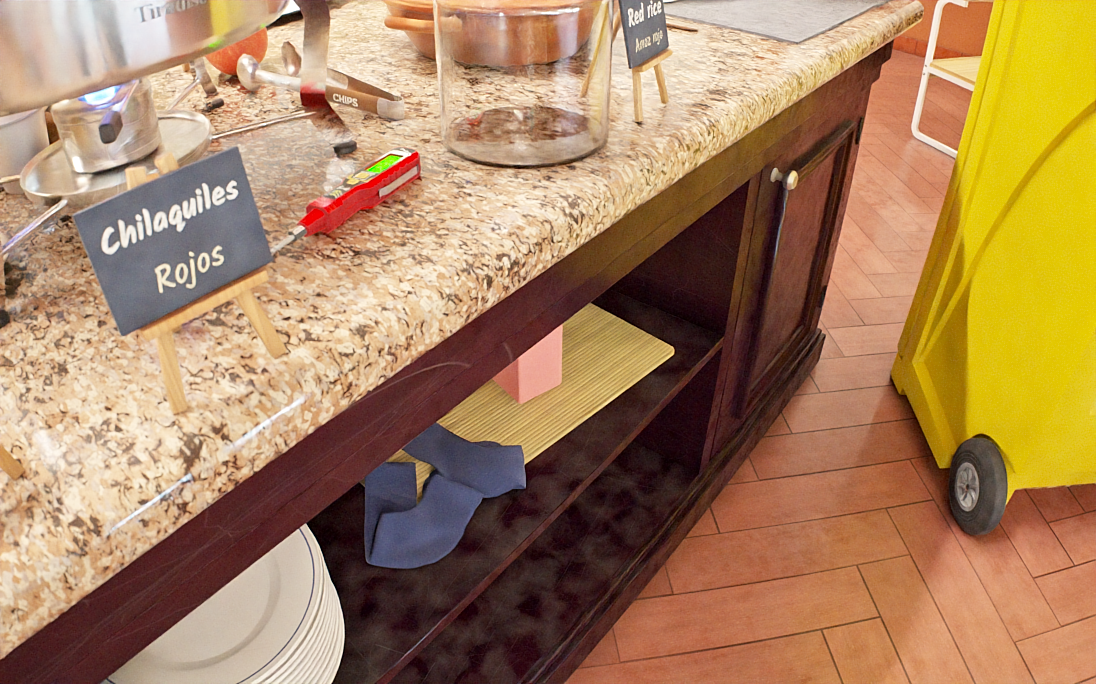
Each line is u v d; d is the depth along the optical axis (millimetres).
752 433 1570
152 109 587
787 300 1472
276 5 519
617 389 1117
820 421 1712
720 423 1408
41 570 314
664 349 1192
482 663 1115
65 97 414
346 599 832
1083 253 1081
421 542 894
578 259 699
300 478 508
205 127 638
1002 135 1293
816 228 1456
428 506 935
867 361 1887
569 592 1221
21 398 399
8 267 521
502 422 1062
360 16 1090
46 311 471
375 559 868
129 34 413
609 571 1254
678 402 1368
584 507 1367
